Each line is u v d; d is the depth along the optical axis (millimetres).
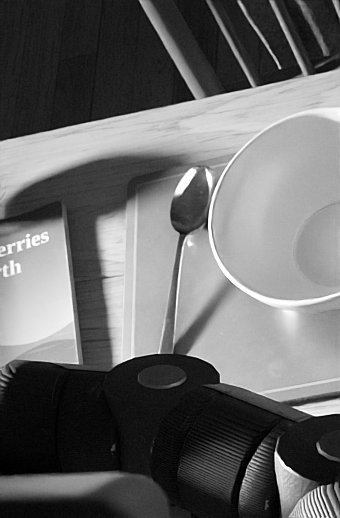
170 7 1111
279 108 825
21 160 888
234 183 728
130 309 784
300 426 174
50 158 879
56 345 787
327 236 747
